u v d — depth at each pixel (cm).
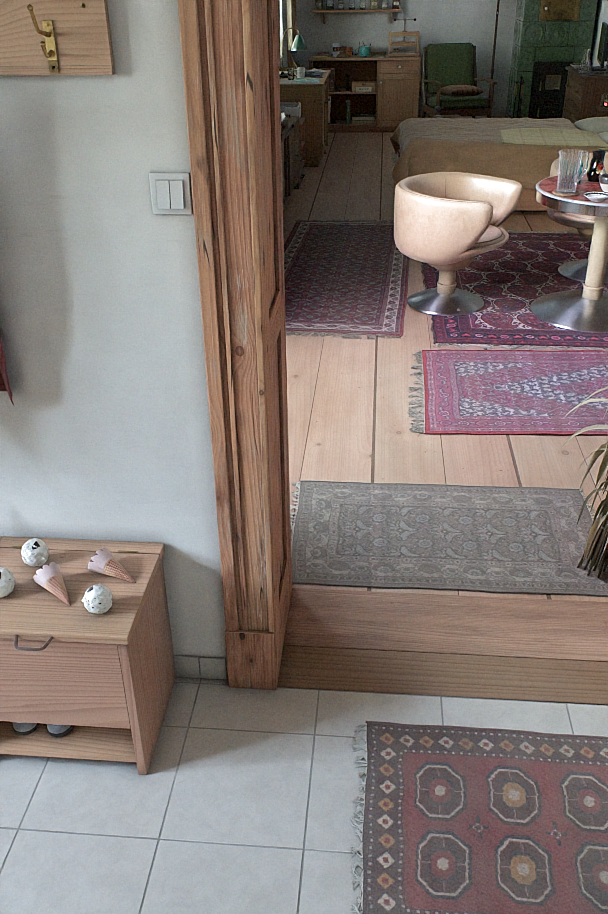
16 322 188.3
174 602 224.8
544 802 199.7
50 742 211.0
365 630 252.7
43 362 192.7
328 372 413.9
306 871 186.1
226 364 186.6
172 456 202.1
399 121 988.4
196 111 159.9
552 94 936.8
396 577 273.9
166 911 178.8
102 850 191.4
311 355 432.2
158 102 162.6
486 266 552.1
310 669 239.1
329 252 584.4
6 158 170.5
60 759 213.7
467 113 927.4
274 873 185.9
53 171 170.9
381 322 469.0
